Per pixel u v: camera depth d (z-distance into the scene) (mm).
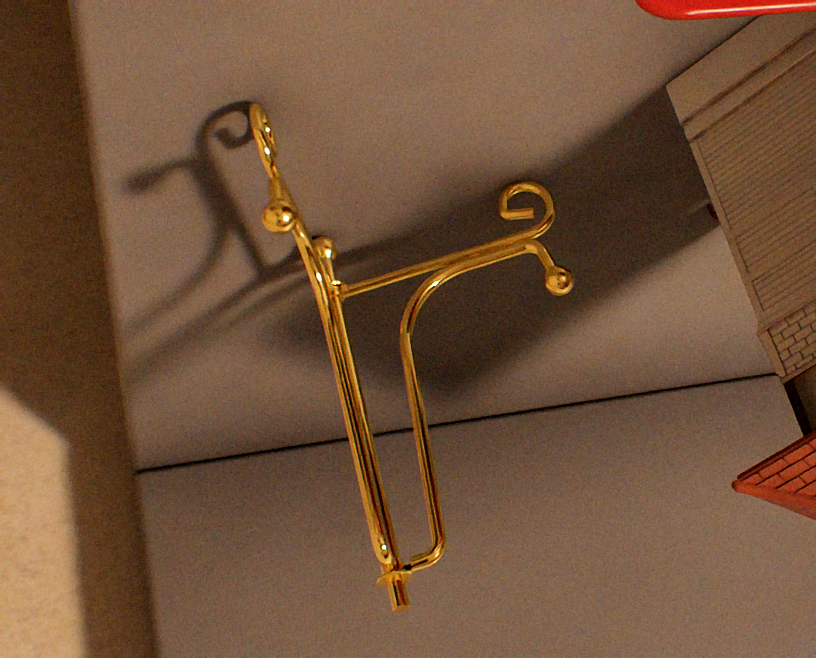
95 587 447
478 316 433
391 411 463
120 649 438
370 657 429
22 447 467
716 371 503
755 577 468
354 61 333
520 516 463
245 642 424
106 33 307
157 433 435
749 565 470
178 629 422
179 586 429
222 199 358
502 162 377
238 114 336
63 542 453
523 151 376
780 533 479
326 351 425
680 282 449
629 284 442
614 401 494
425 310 422
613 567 460
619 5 342
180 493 445
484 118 361
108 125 328
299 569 439
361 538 448
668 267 440
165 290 381
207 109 332
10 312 492
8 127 533
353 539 448
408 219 385
